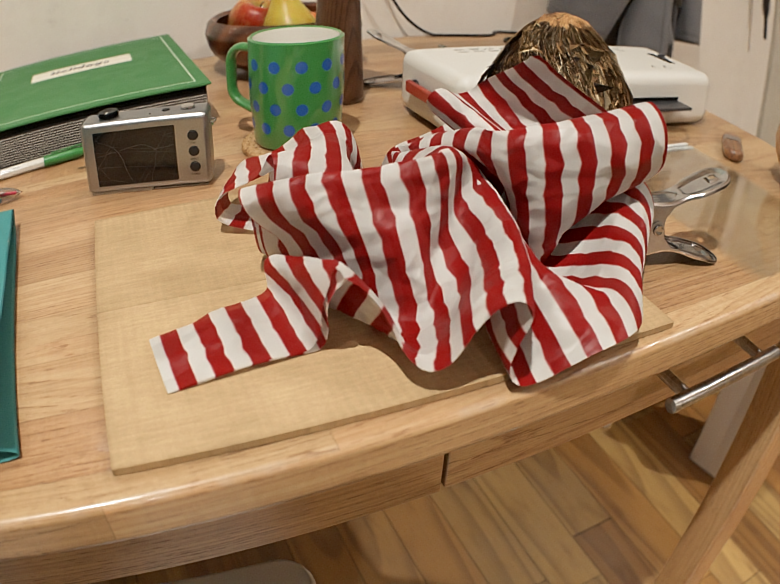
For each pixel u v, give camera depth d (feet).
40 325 1.157
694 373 1.613
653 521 3.643
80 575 1.079
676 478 3.930
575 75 1.377
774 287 1.345
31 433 0.920
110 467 0.883
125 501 0.837
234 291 1.249
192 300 1.220
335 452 0.948
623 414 1.542
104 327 1.138
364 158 1.840
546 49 1.397
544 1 3.543
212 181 1.702
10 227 1.372
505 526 3.671
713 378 1.427
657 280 1.352
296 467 0.928
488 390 1.060
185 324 1.157
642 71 2.091
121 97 1.894
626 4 3.223
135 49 2.491
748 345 1.547
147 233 1.433
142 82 2.030
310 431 0.966
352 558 3.469
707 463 3.936
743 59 4.477
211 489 0.882
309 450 0.942
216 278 1.285
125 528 0.853
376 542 3.570
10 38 2.460
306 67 1.671
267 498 0.936
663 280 1.353
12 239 1.411
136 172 1.618
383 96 2.338
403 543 3.568
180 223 1.473
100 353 1.076
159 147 1.595
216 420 0.962
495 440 1.358
